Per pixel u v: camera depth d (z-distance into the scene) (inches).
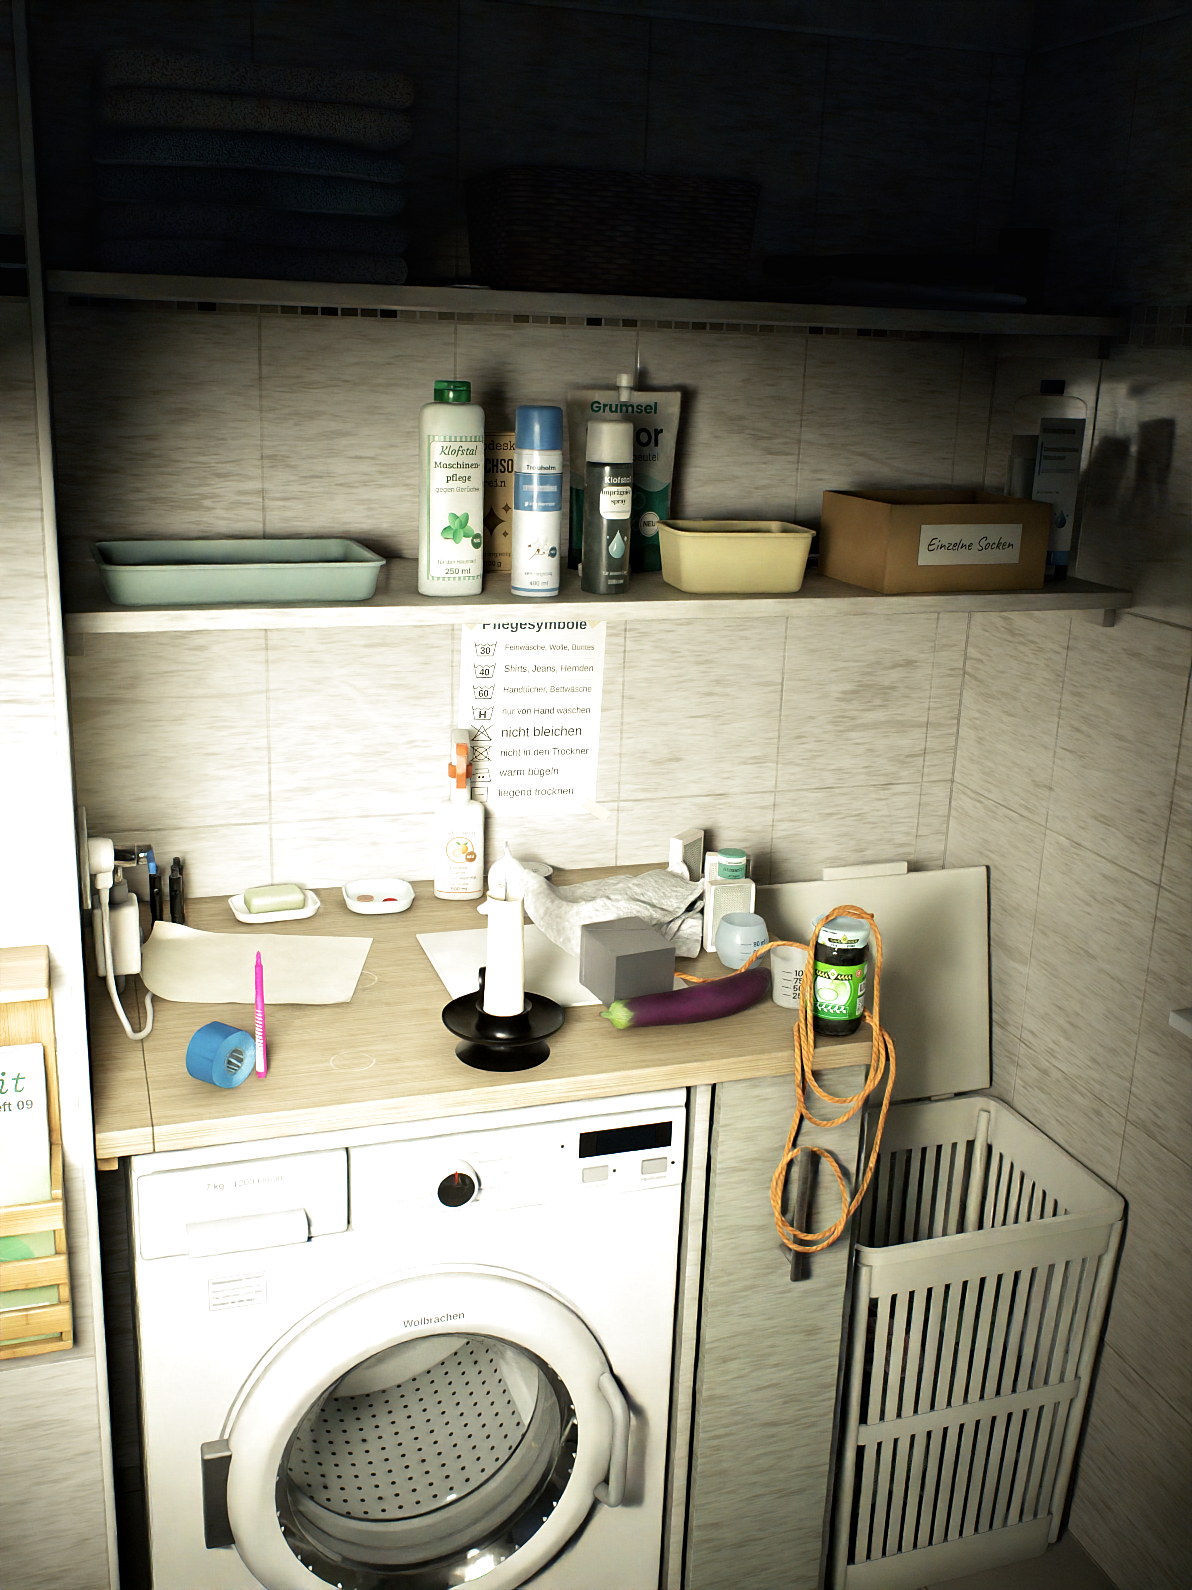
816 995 68.86
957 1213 94.36
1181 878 77.33
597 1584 74.88
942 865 98.57
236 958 75.74
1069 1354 83.44
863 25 82.62
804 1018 68.96
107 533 77.30
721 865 79.64
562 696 87.23
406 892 84.47
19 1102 55.44
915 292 75.97
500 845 88.62
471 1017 67.47
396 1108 62.66
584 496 72.35
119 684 79.50
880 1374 79.23
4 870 54.52
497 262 72.21
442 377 80.37
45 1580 62.79
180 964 74.79
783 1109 69.80
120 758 80.54
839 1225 70.17
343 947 77.55
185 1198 62.39
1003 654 91.00
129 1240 76.75
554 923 77.94
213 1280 63.93
